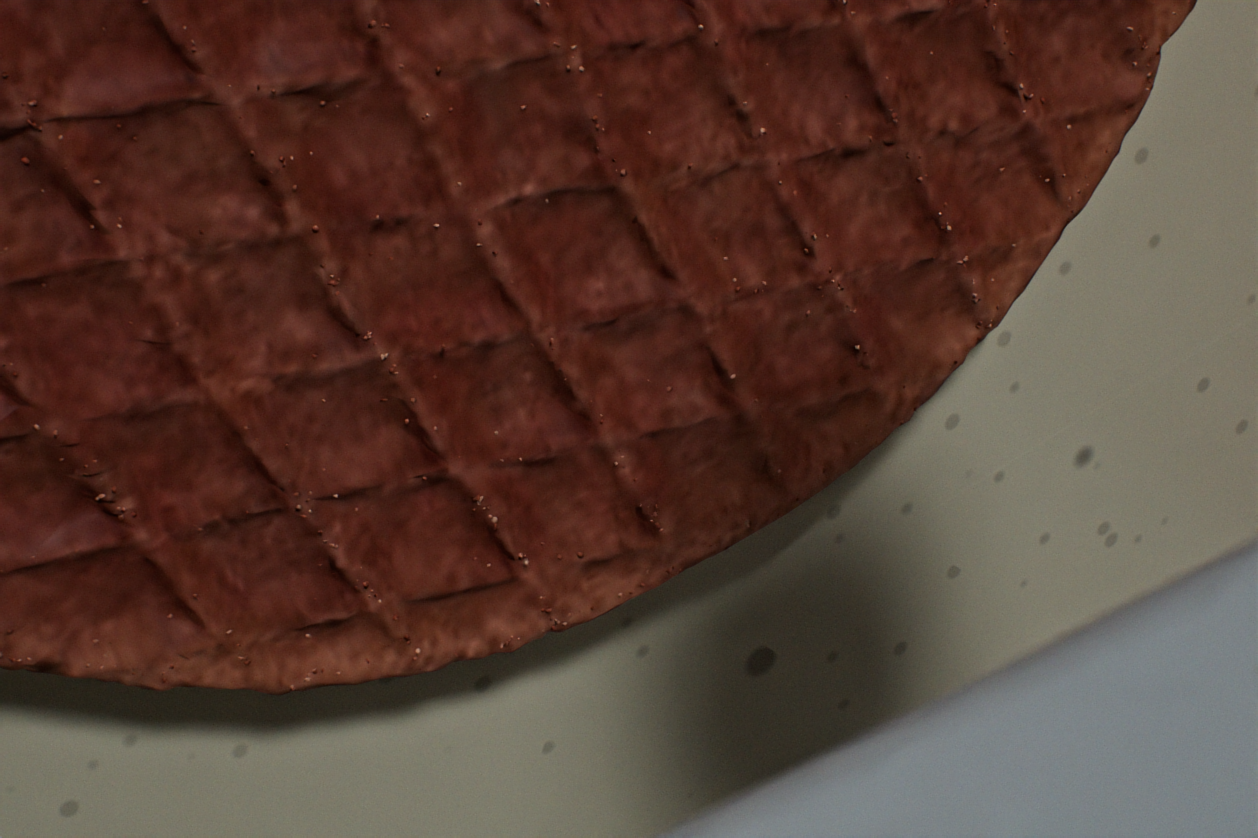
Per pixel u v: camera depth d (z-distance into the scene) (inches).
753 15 4.99
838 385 5.58
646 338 5.28
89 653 4.91
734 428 5.51
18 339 4.52
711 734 6.29
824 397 5.57
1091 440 6.50
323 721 5.64
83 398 4.63
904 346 5.66
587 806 6.19
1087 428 6.47
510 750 5.97
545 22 4.75
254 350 4.79
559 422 5.26
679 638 6.08
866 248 5.44
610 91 4.92
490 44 4.72
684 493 5.53
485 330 5.02
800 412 5.59
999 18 5.31
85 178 4.42
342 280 4.80
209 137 4.53
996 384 6.22
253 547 5.02
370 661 5.28
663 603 6.00
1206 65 6.08
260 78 4.51
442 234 4.89
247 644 5.09
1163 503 6.77
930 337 5.69
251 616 5.07
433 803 5.93
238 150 4.57
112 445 4.73
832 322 5.50
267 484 4.95
